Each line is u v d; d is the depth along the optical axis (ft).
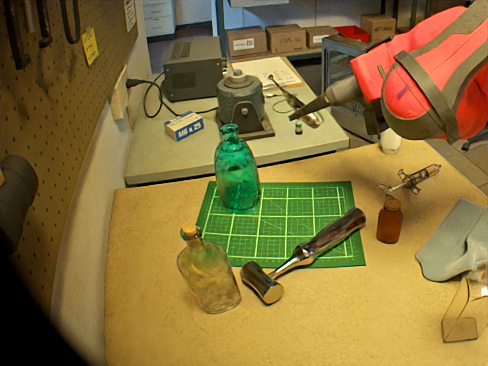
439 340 1.208
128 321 1.091
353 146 7.535
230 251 1.658
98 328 0.991
